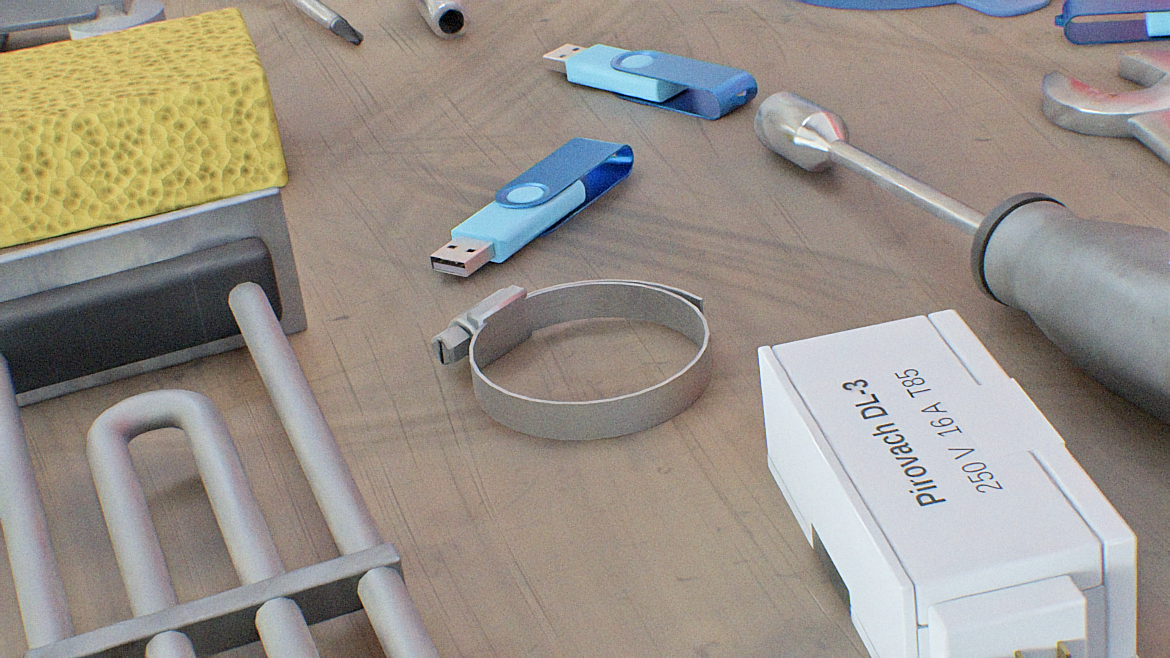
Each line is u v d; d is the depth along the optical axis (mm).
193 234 464
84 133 541
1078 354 413
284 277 477
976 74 573
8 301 453
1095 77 561
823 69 590
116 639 362
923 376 380
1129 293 397
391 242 524
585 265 499
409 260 514
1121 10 577
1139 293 395
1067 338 411
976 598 326
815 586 374
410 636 356
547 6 666
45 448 453
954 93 564
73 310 451
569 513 405
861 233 496
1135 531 377
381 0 692
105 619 393
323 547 405
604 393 444
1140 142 522
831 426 369
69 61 574
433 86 616
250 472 433
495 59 630
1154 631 351
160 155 549
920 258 481
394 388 458
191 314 462
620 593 380
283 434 446
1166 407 390
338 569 372
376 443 438
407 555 399
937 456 356
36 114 540
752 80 570
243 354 480
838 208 510
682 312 458
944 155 529
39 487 439
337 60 646
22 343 451
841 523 356
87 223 552
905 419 368
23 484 405
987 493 344
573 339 467
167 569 384
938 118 550
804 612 368
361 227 534
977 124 544
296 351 479
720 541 390
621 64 591
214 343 480
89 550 415
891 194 513
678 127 566
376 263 514
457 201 541
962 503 343
